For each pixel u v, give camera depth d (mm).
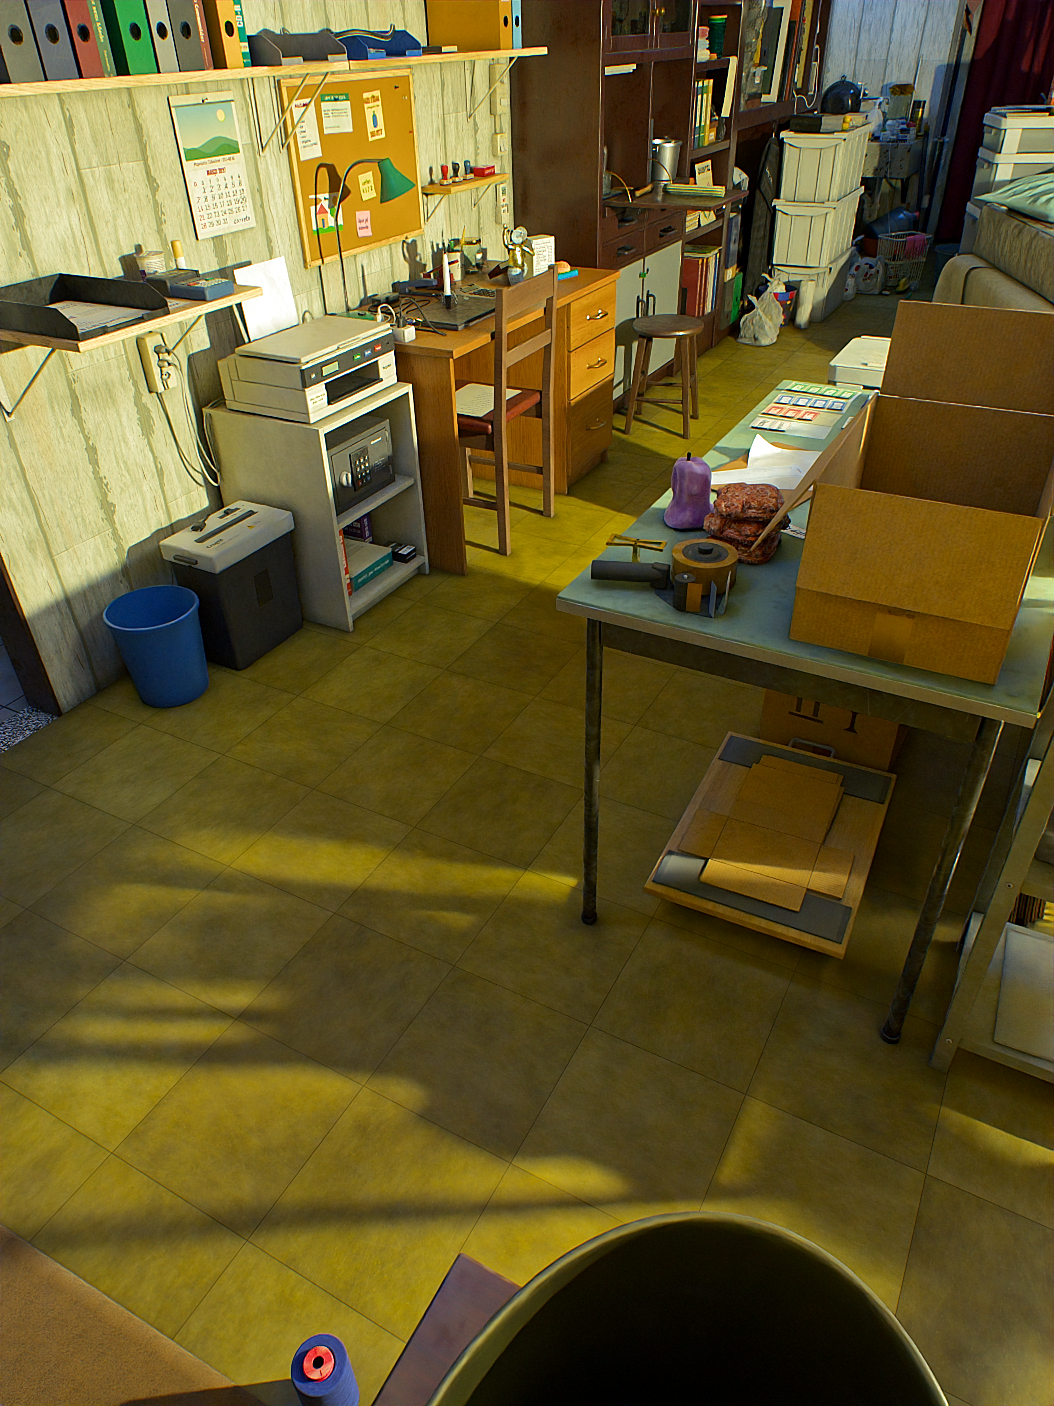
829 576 1274
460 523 3128
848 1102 1637
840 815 2088
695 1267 425
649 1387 470
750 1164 1553
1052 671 1657
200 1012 1822
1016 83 6946
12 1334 1374
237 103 2608
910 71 6349
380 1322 1378
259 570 2730
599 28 3430
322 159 2919
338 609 2927
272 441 2689
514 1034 1765
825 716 2293
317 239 2990
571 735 2501
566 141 3691
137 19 1986
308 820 2258
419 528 3162
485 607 3062
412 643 2895
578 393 3590
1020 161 5006
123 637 2500
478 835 2201
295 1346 1355
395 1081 1692
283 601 2862
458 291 3307
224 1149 1597
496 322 2898
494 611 3040
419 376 2903
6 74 1797
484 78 3537
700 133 4494
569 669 2756
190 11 2088
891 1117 1613
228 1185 1547
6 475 2308
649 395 4750
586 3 3408
